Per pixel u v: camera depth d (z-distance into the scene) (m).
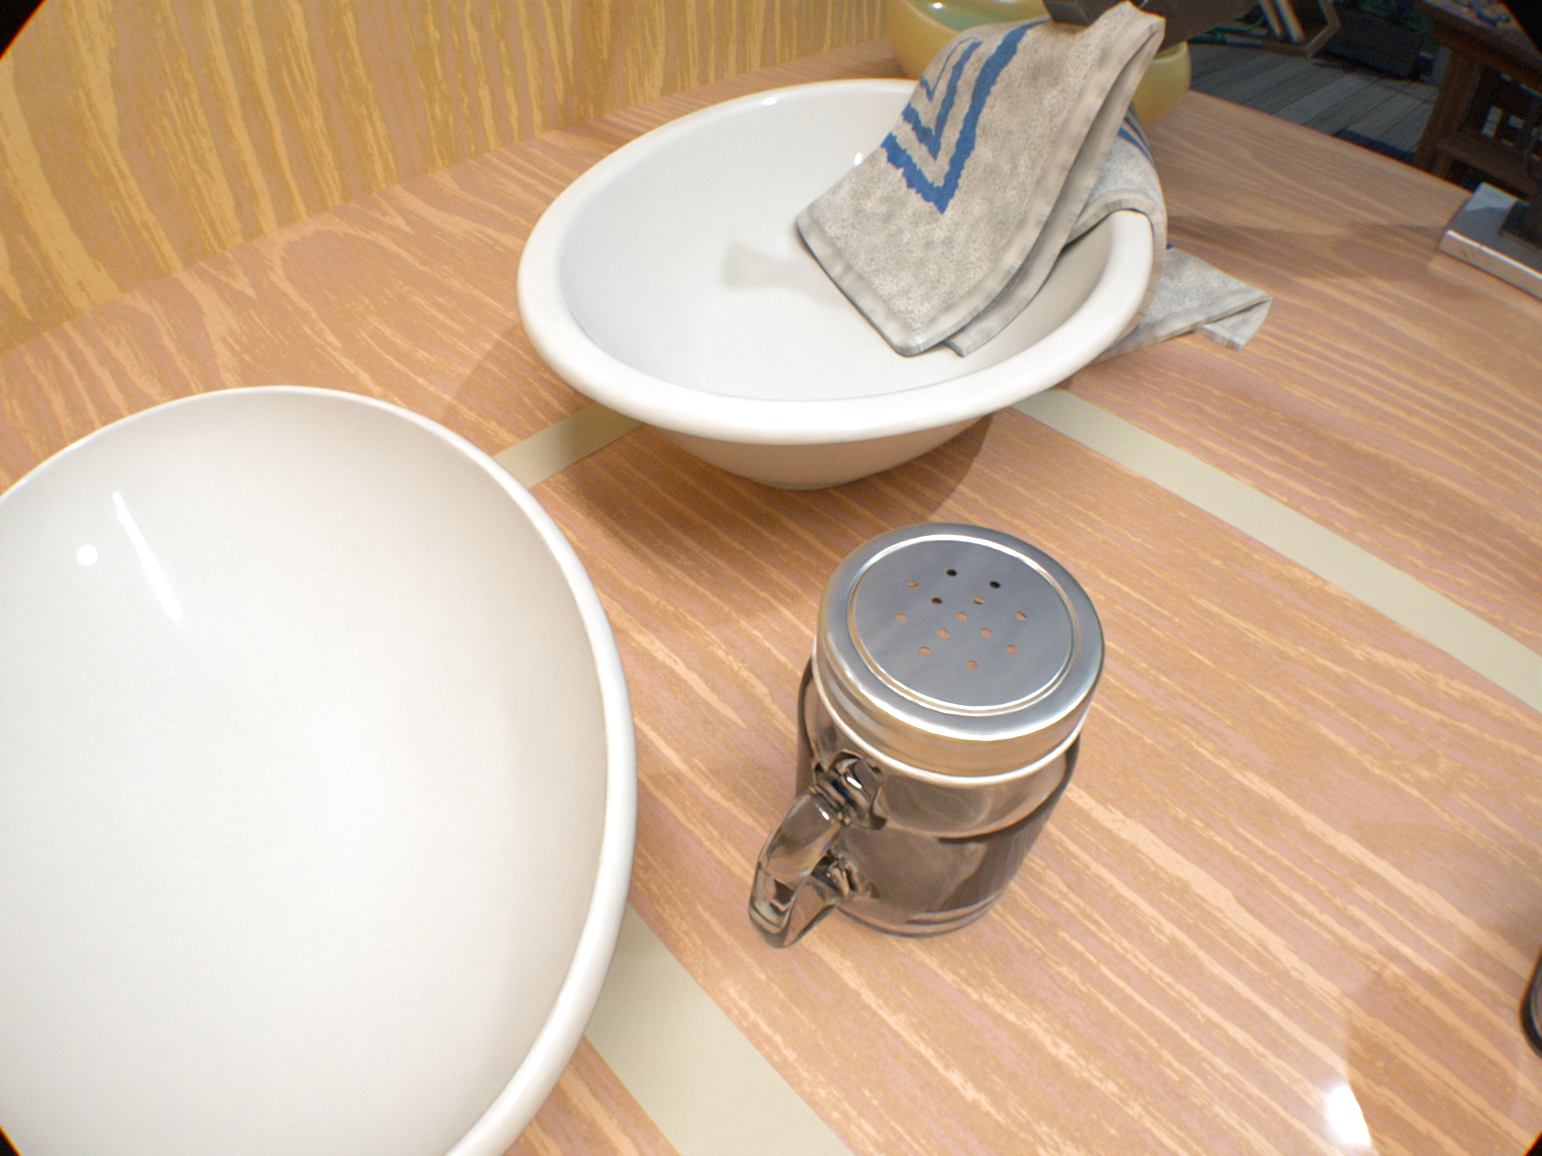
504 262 0.415
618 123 0.557
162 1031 0.151
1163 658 0.242
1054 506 0.287
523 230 0.441
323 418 0.238
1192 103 0.602
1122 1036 0.172
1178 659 0.241
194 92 0.385
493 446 0.313
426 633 0.224
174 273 0.428
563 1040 0.119
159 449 0.239
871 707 0.128
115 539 0.232
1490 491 0.293
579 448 0.311
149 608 0.231
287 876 0.191
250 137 0.419
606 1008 0.178
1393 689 0.232
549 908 0.158
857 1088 0.167
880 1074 0.169
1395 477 0.298
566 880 0.158
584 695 0.173
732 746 0.224
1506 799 0.206
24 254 0.365
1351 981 0.177
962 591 0.142
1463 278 0.416
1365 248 0.434
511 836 0.181
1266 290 0.395
